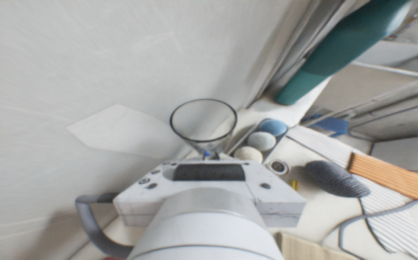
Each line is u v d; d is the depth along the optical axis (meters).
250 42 0.125
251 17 0.098
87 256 0.184
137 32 0.051
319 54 0.230
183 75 0.088
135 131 0.093
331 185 0.182
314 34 0.384
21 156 0.052
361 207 0.199
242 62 0.145
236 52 0.119
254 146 0.227
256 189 0.063
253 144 0.225
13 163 0.051
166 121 0.115
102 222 0.183
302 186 0.222
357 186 0.165
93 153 0.079
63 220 0.107
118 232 0.198
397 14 0.159
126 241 0.191
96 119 0.064
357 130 1.185
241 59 0.138
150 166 0.165
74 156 0.070
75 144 0.066
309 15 0.179
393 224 0.182
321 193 0.214
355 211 0.197
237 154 0.213
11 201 0.062
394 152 0.913
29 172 0.059
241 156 0.202
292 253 0.166
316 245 0.171
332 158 0.243
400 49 0.575
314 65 0.249
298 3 0.142
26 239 0.090
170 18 0.056
